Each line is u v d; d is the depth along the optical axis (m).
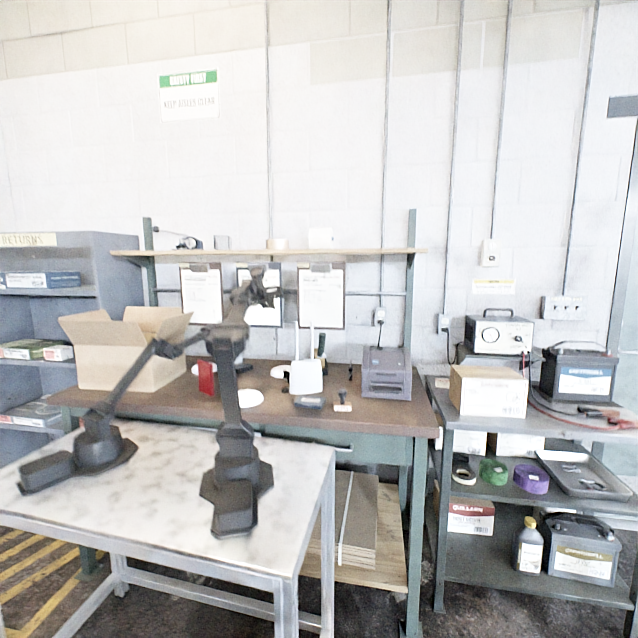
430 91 1.565
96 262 1.653
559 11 1.432
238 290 1.048
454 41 1.516
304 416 1.201
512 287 1.630
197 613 1.377
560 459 1.490
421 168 1.624
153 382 1.427
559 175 1.523
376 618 1.355
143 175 1.889
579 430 1.173
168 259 1.942
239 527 0.761
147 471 0.987
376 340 1.795
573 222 1.515
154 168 1.870
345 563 1.352
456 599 1.430
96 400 1.346
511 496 1.267
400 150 1.627
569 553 1.326
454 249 1.655
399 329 1.763
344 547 1.337
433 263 1.682
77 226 2.017
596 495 1.244
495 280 1.639
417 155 1.617
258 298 1.191
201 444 1.132
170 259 1.939
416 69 1.561
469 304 1.681
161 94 1.794
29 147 1.993
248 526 0.767
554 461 1.486
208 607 1.401
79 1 1.800
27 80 1.927
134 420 1.306
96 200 1.967
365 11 1.562
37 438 2.219
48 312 2.135
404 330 1.711
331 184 1.712
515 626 1.324
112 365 1.434
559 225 1.555
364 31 1.576
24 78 1.929
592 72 1.442
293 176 1.740
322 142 1.687
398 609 1.390
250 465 0.893
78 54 1.847
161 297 1.989
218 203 1.835
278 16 1.633
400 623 1.332
